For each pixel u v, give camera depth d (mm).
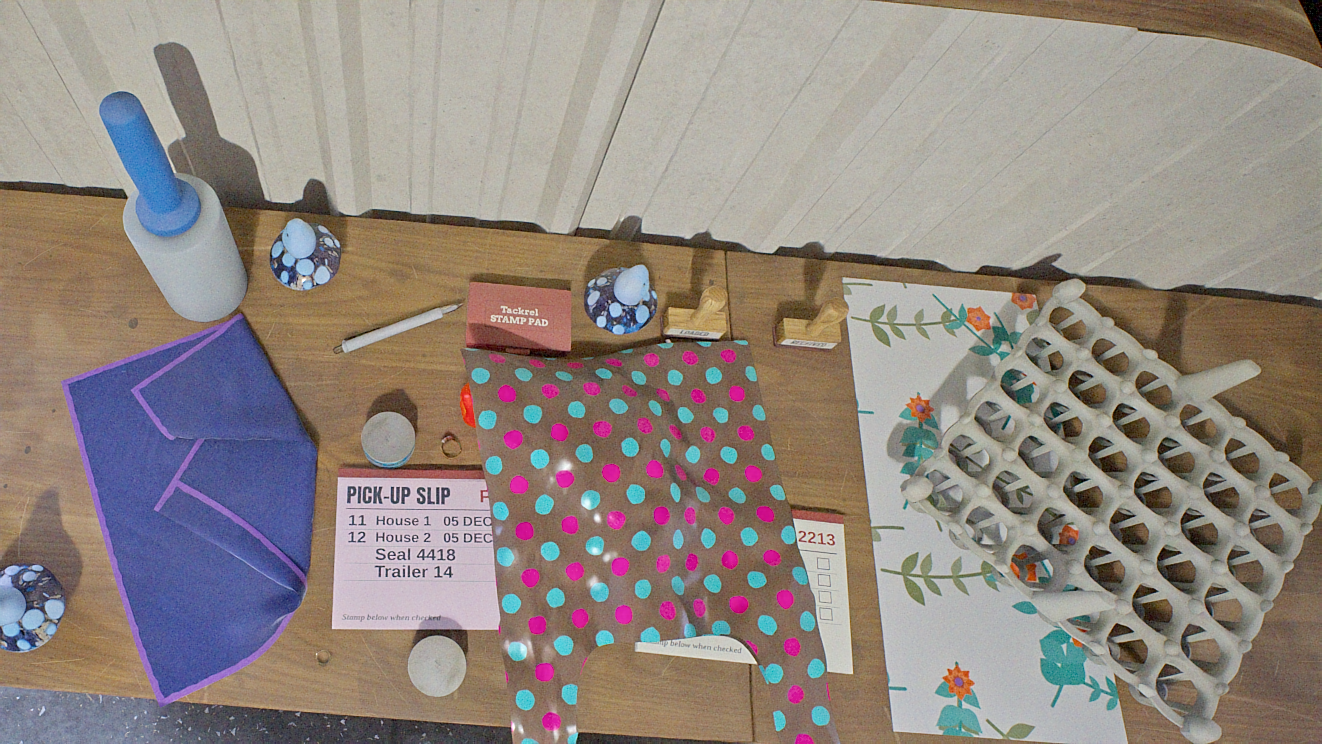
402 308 726
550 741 613
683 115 617
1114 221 707
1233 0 242
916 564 667
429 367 708
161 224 586
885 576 662
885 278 761
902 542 673
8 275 720
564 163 672
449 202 760
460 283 737
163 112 662
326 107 618
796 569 645
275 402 682
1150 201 677
